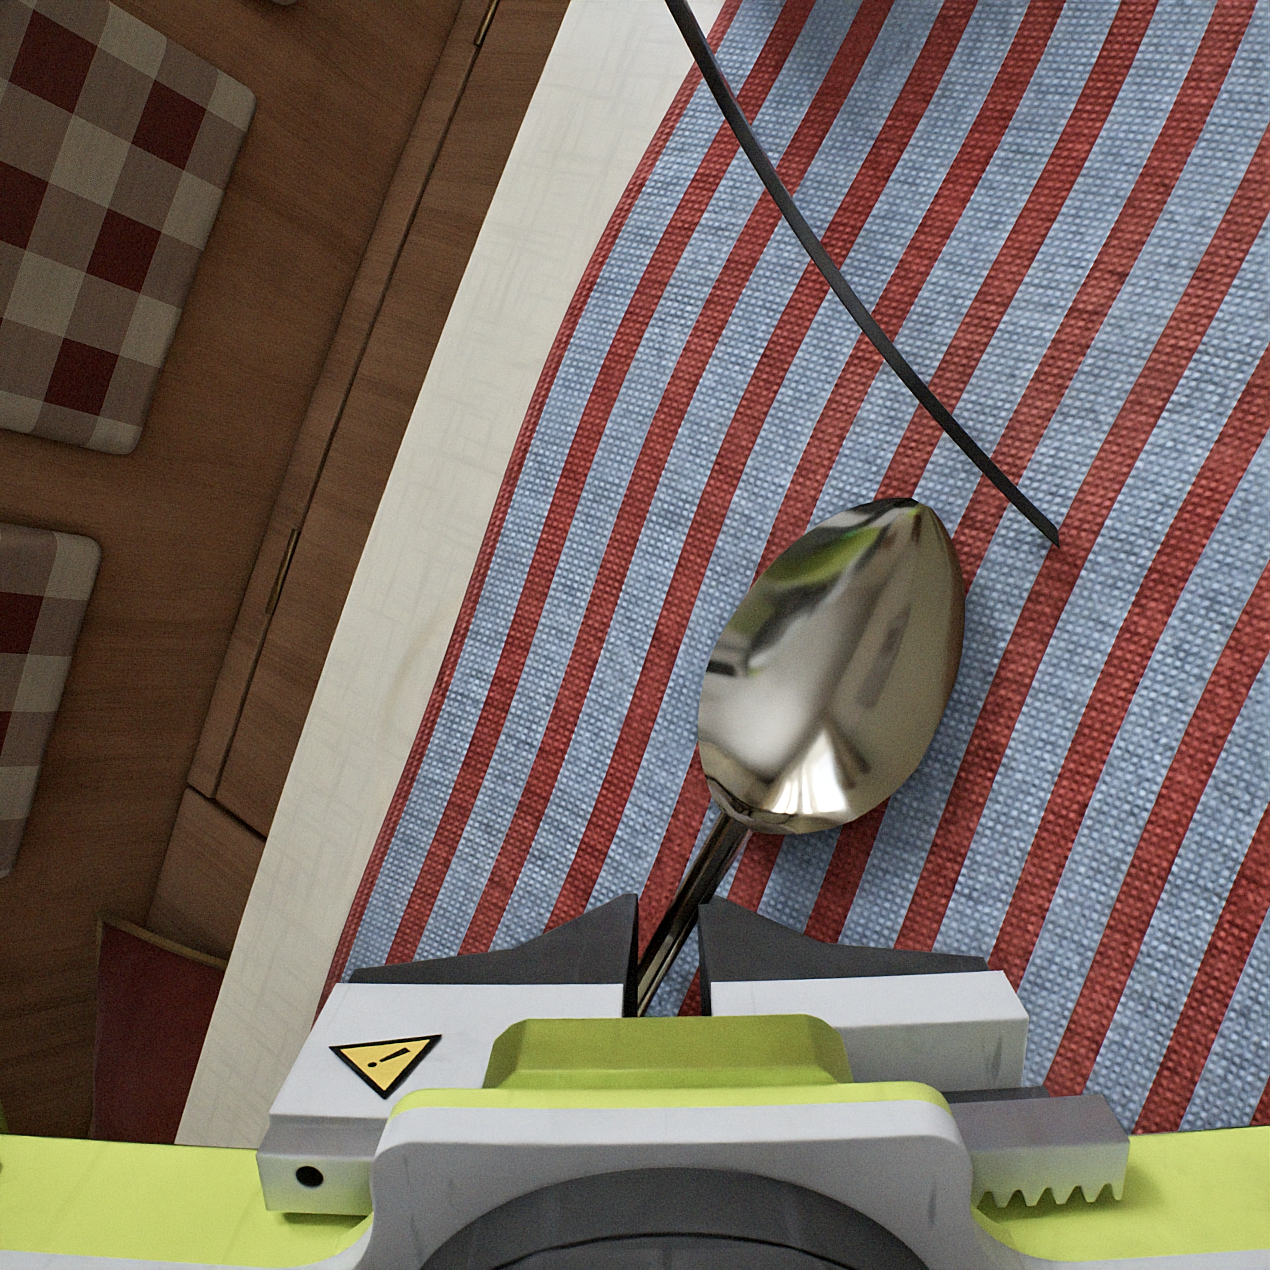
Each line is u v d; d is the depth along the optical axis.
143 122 0.516
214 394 0.646
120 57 0.492
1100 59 0.178
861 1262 0.084
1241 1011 0.158
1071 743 0.174
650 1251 0.067
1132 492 0.172
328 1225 0.108
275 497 0.719
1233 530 0.164
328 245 0.674
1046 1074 0.171
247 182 0.606
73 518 0.595
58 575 0.576
